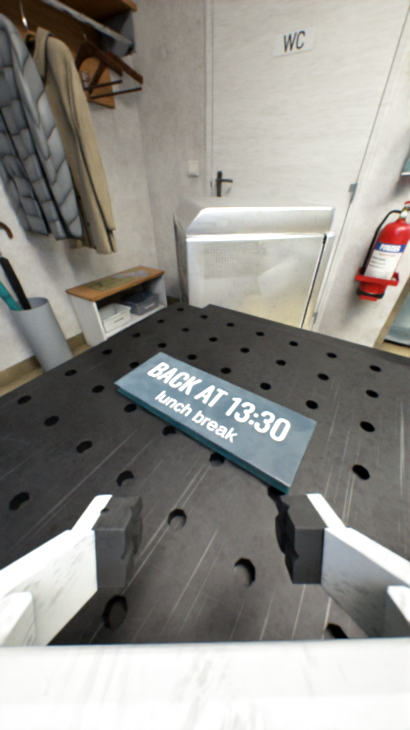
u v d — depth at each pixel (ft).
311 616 0.398
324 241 3.217
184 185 5.804
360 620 0.189
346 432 0.693
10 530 0.493
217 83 4.437
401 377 0.890
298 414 0.694
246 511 0.525
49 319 4.588
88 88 3.933
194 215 2.834
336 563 0.205
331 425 0.713
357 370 0.922
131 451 0.640
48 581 0.175
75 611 0.196
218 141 4.919
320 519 0.225
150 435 0.681
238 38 3.985
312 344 1.067
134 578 0.435
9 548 0.469
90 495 0.550
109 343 1.062
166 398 0.742
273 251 3.094
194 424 0.663
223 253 2.991
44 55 3.013
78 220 3.660
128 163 5.678
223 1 3.850
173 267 7.310
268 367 0.933
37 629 0.170
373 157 3.901
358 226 4.497
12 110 3.002
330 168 4.246
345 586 0.199
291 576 0.223
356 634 0.383
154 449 0.645
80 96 3.107
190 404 0.722
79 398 0.794
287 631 0.385
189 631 0.384
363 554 0.185
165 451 0.641
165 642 0.375
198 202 3.408
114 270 6.313
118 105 5.071
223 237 2.901
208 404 0.723
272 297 3.504
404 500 0.545
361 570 0.187
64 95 3.145
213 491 0.559
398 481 0.580
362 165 4.015
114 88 4.900
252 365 0.942
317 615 0.399
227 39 4.059
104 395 0.806
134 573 0.441
